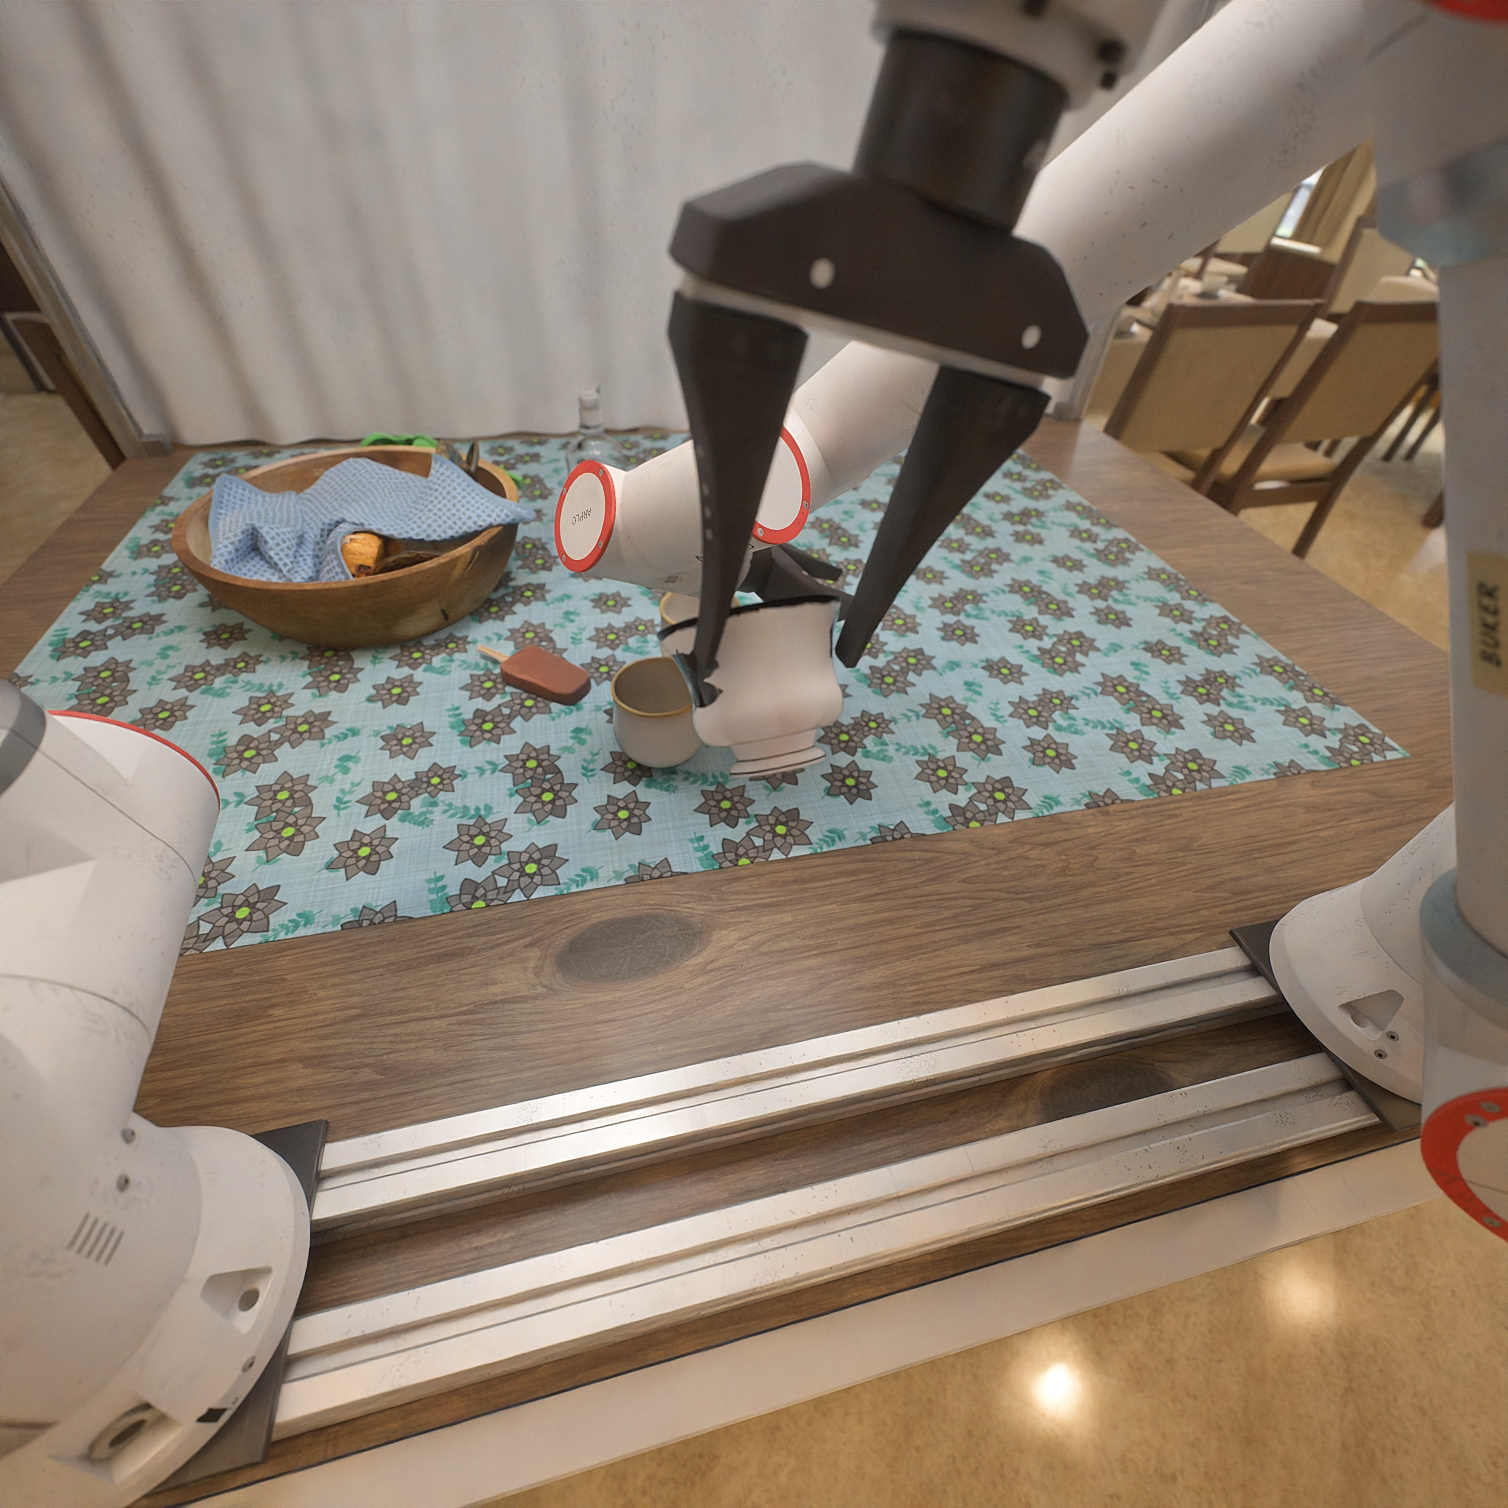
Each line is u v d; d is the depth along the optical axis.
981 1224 0.380
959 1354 0.959
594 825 0.616
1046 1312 0.388
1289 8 0.259
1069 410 1.423
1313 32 0.257
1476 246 0.177
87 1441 0.269
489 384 1.192
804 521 0.458
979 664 0.813
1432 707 0.794
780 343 0.204
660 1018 0.495
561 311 1.148
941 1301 0.389
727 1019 0.497
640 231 1.104
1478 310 0.187
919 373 0.408
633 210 1.084
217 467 1.100
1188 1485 0.878
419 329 1.113
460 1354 0.332
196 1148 0.327
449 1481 0.332
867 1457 0.883
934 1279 0.395
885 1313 0.384
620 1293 0.351
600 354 1.210
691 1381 0.361
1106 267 0.334
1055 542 1.042
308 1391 0.321
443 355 1.138
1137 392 1.727
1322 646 0.874
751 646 0.292
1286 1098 0.441
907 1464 0.880
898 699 0.761
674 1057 0.476
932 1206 0.385
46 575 0.863
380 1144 0.394
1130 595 0.941
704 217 0.182
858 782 0.668
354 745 0.674
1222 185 0.296
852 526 1.050
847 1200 0.385
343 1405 0.318
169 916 0.319
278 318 1.079
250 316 1.060
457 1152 0.399
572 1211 0.409
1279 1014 0.518
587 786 0.649
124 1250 0.258
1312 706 0.784
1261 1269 1.044
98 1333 0.252
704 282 0.194
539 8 0.921
